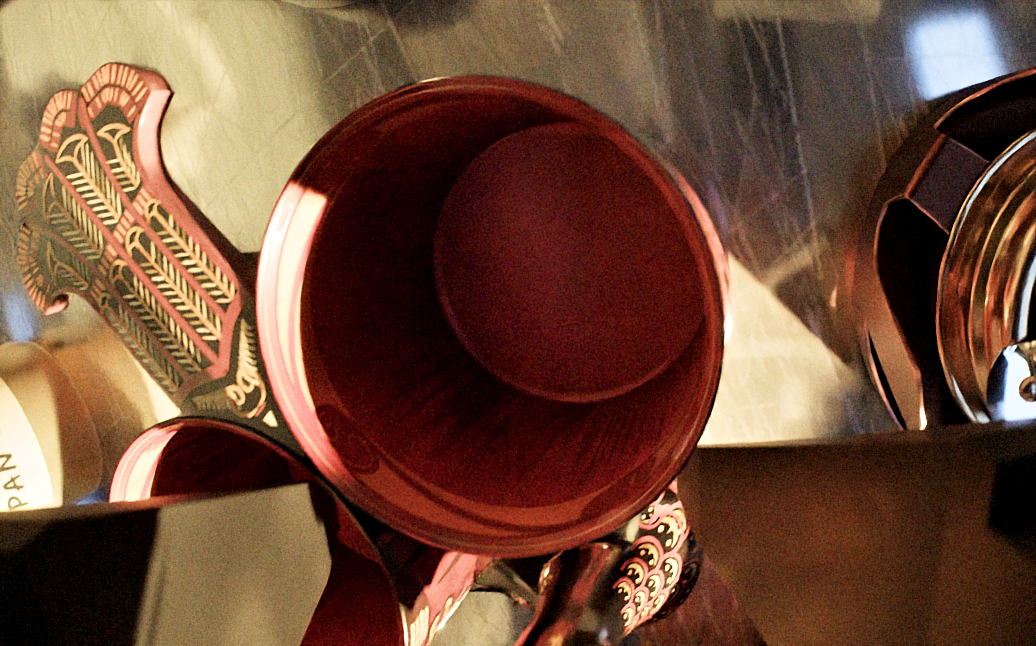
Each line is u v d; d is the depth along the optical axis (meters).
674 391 0.131
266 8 0.186
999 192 0.113
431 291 0.167
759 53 0.155
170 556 0.071
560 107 0.090
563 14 0.165
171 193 0.112
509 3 0.168
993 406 0.105
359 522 0.112
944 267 0.120
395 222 0.144
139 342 0.118
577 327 0.163
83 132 0.113
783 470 0.088
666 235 0.153
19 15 0.214
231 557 0.085
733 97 0.159
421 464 0.126
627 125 0.106
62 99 0.113
